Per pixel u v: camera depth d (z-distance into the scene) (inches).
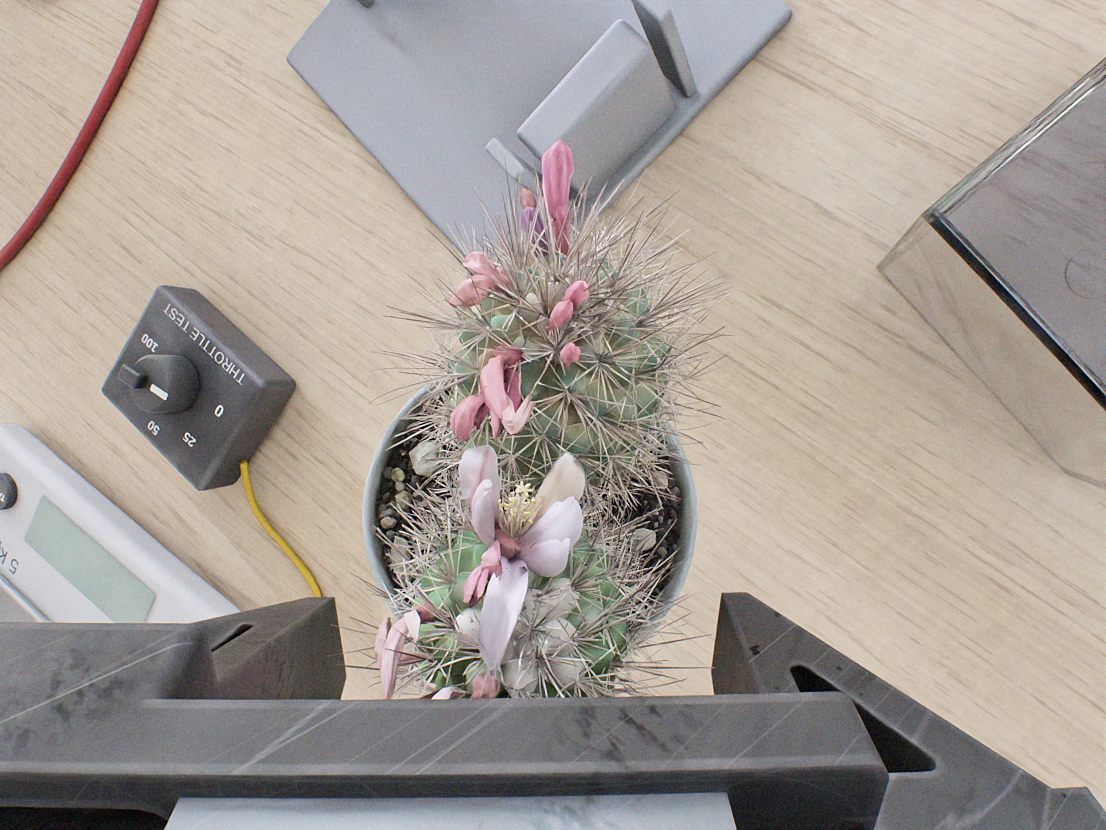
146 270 11.46
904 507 8.31
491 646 3.39
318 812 2.05
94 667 2.41
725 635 4.32
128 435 11.73
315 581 10.71
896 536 8.35
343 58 9.95
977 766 3.21
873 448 8.39
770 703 2.29
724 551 8.95
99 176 11.68
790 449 8.66
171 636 2.55
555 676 3.46
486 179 9.40
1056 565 7.86
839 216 8.38
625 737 2.18
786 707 2.28
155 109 11.27
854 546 8.50
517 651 3.68
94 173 11.71
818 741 2.16
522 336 4.03
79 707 2.26
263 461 10.95
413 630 3.48
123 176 11.53
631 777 2.08
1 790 2.07
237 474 10.78
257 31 10.64
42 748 2.11
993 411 7.99
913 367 8.22
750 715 2.25
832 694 2.32
